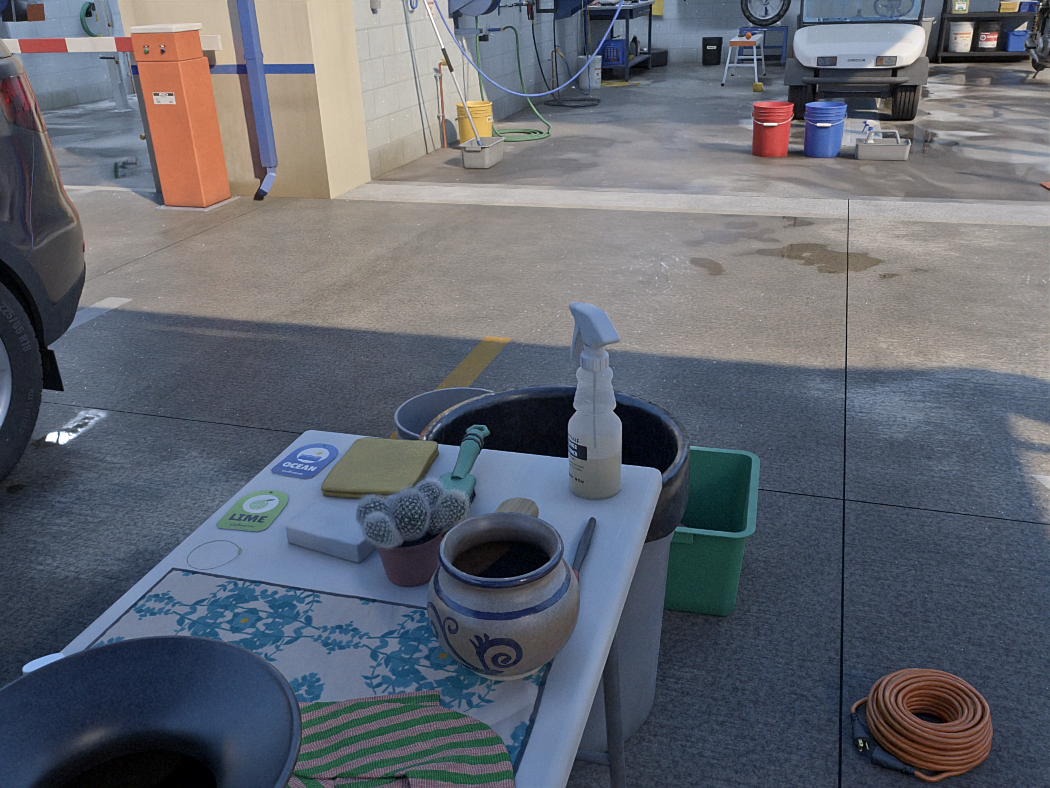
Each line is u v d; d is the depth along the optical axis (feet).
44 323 9.534
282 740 1.485
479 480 4.182
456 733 2.770
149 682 1.658
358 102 21.239
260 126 19.939
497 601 2.818
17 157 9.120
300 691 2.982
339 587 3.487
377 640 3.197
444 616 2.866
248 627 3.287
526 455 4.381
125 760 1.730
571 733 2.801
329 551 3.672
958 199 18.392
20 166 9.160
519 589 2.816
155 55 18.793
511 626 2.795
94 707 1.621
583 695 2.943
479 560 3.228
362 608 3.362
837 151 22.676
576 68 37.077
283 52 19.400
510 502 3.760
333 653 3.144
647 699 5.904
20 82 9.526
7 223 8.929
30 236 9.243
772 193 19.439
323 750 2.736
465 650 2.844
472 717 2.851
